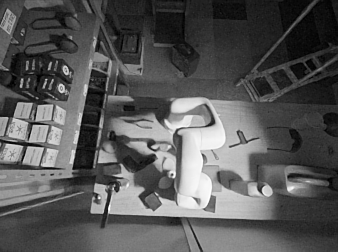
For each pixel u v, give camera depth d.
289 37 2.213
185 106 0.638
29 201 1.164
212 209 0.750
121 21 2.237
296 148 0.848
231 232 0.711
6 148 0.612
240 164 0.858
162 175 0.836
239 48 2.149
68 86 0.831
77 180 1.667
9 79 0.776
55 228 0.678
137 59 1.897
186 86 1.983
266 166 0.770
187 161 0.421
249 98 1.954
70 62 0.893
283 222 0.887
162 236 0.640
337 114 0.905
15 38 0.867
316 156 0.876
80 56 0.904
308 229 0.789
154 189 0.817
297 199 0.816
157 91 1.957
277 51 2.147
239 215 0.791
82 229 0.679
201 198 0.513
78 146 1.125
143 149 0.870
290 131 0.895
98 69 1.263
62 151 0.761
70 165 0.771
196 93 1.959
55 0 1.340
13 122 0.638
